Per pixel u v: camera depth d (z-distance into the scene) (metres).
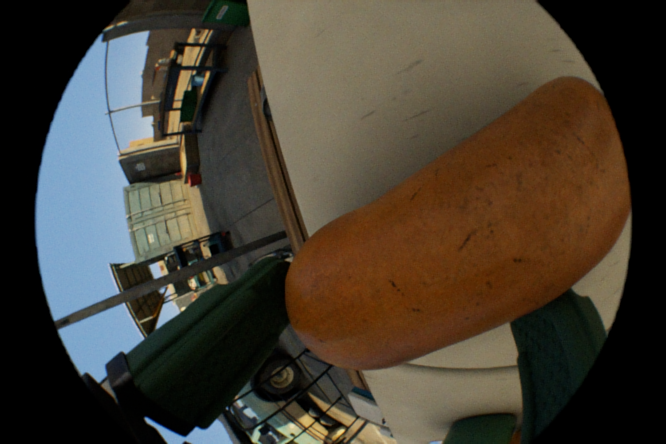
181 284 9.046
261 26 0.100
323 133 0.094
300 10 0.073
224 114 1.816
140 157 2.777
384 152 0.077
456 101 0.051
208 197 2.943
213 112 2.081
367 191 0.088
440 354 0.079
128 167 2.691
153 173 3.839
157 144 3.037
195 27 0.970
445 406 0.080
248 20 1.106
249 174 1.650
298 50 0.087
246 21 1.109
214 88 1.968
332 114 0.087
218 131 2.026
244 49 1.300
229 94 1.651
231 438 1.228
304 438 1.877
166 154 3.480
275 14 0.087
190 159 2.826
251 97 0.619
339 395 1.966
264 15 0.094
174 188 4.494
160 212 4.046
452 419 0.075
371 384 0.130
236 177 1.870
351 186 0.093
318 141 0.098
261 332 0.053
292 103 0.102
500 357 0.053
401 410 0.115
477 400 0.060
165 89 1.222
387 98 0.068
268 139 0.603
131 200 3.289
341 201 0.099
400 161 0.073
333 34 0.069
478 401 0.059
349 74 0.074
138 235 3.376
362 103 0.076
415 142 0.067
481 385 0.060
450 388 0.076
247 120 1.481
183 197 4.734
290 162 0.117
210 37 1.302
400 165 0.074
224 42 1.522
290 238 0.659
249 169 1.629
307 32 0.078
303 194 0.116
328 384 2.023
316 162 0.103
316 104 0.092
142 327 2.734
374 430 1.858
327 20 0.067
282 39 0.091
